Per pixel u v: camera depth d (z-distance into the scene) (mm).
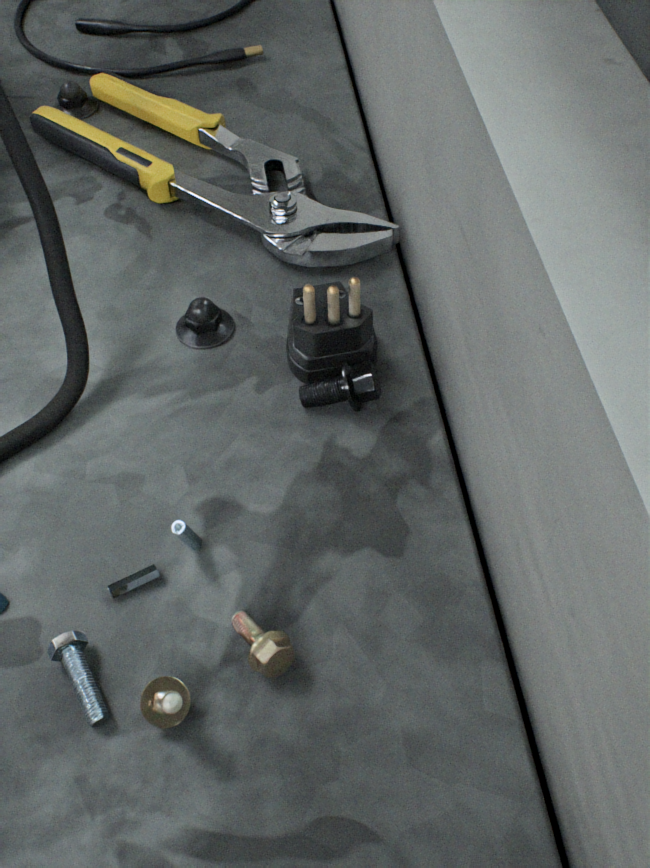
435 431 423
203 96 612
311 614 366
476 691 343
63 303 433
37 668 355
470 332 370
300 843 311
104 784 326
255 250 509
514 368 311
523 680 348
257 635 349
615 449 227
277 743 333
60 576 381
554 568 290
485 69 335
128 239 519
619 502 228
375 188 542
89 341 468
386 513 395
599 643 255
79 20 666
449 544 384
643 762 232
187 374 451
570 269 264
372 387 417
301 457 416
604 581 245
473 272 354
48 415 423
